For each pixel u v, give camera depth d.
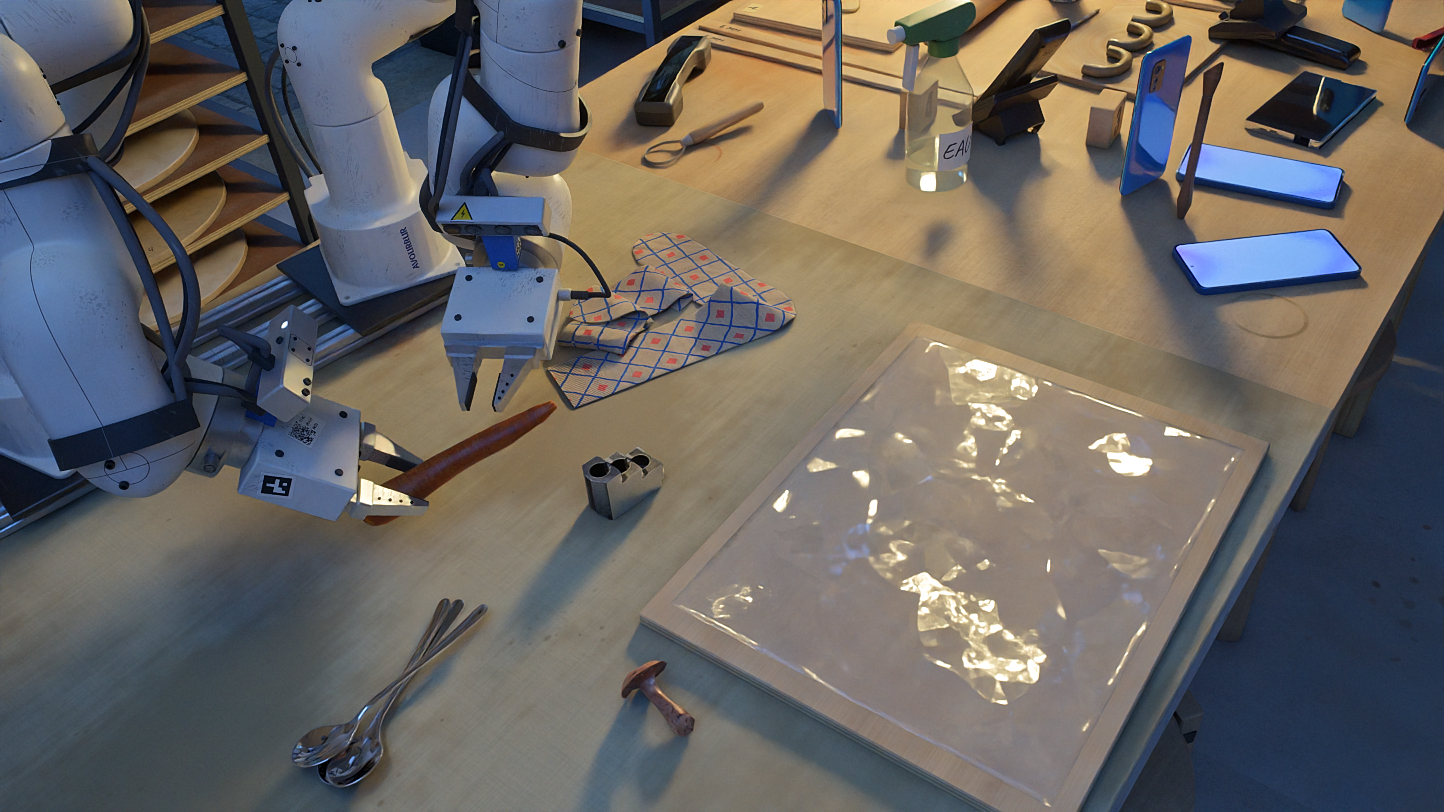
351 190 1.118
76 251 0.697
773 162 1.372
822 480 0.949
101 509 0.997
